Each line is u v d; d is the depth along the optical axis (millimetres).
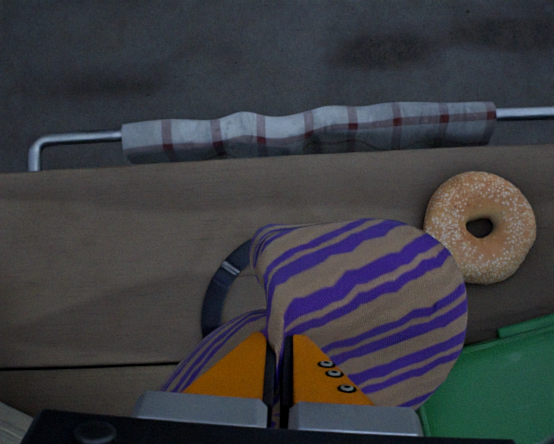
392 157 658
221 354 224
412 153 659
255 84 1456
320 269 203
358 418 139
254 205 651
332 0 1489
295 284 194
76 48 1474
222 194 653
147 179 656
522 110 744
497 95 1450
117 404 620
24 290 638
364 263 212
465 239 619
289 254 207
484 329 630
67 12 1489
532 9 1485
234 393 152
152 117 1445
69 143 744
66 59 1470
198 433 123
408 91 1452
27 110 1450
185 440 121
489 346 559
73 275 641
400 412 141
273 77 1459
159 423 125
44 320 634
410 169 656
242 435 123
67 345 629
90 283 639
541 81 1456
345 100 1449
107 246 645
